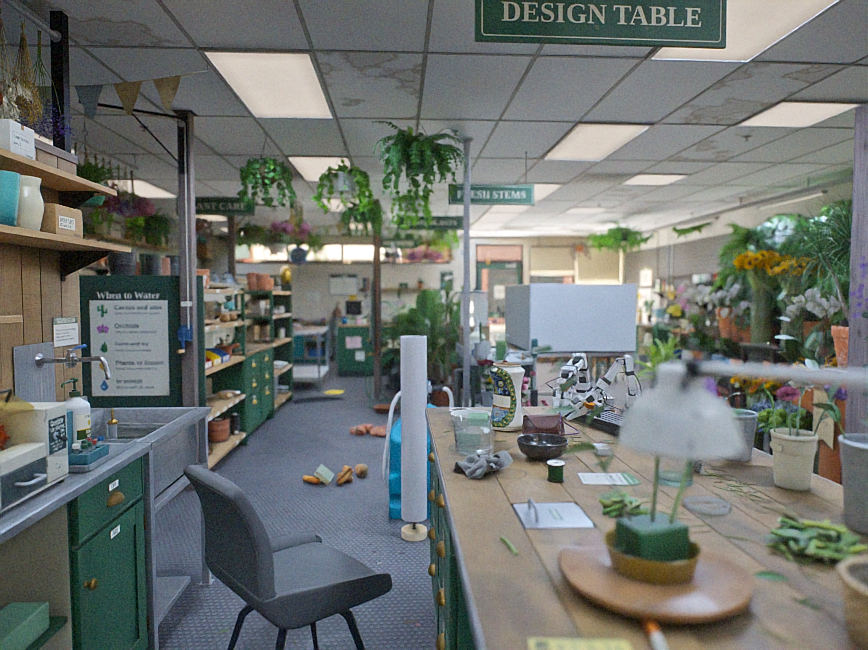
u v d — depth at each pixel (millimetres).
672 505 1487
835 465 3787
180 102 4038
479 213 9554
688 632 926
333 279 13014
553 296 5966
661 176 6528
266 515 3848
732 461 1879
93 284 4323
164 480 2476
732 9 2703
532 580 1097
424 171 4151
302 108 4151
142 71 3473
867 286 3426
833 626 937
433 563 2521
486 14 1924
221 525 1868
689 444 725
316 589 1809
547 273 13285
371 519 3781
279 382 8071
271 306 6821
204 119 4431
